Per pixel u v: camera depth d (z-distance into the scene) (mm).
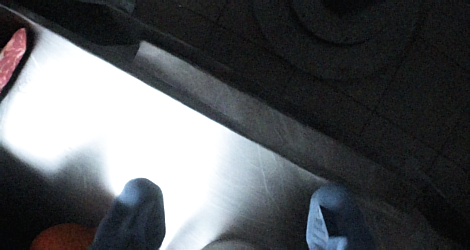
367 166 393
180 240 386
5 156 394
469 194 1223
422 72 1152
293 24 1131
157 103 355
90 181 384
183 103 352
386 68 1167
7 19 355
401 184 393
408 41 1136
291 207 362
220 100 397
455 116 1168
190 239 384
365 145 1036
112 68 352
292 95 1229
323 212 156
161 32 1036
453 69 1133
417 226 367
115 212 157
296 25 1130
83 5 918
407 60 1150
